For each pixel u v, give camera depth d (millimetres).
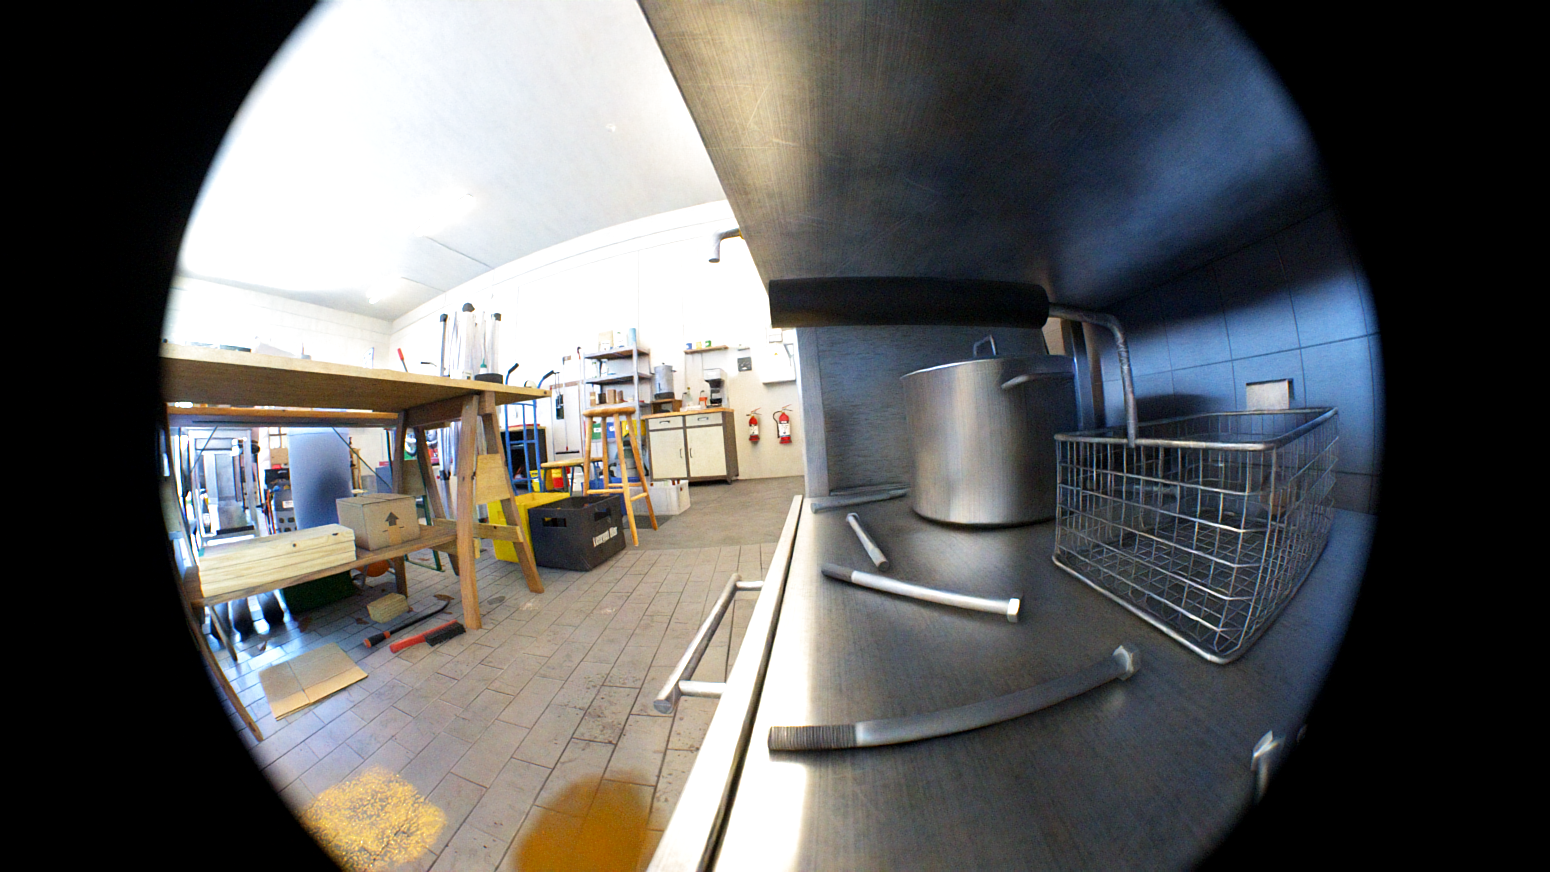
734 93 167
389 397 843
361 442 4903
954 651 169
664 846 63
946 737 108
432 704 467
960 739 104
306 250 2108
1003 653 154
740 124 196
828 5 104
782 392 4618
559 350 5019
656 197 4423
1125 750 58
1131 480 414
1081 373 633
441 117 1849
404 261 3883
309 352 3417
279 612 356
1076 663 123
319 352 3694
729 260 4712
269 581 227
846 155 233
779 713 142
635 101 2647
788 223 336
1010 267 434
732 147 219
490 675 658
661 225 4840
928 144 213
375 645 582
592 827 302
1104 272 404
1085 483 442
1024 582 227
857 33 121
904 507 530
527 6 1168
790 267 444
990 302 156
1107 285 453
